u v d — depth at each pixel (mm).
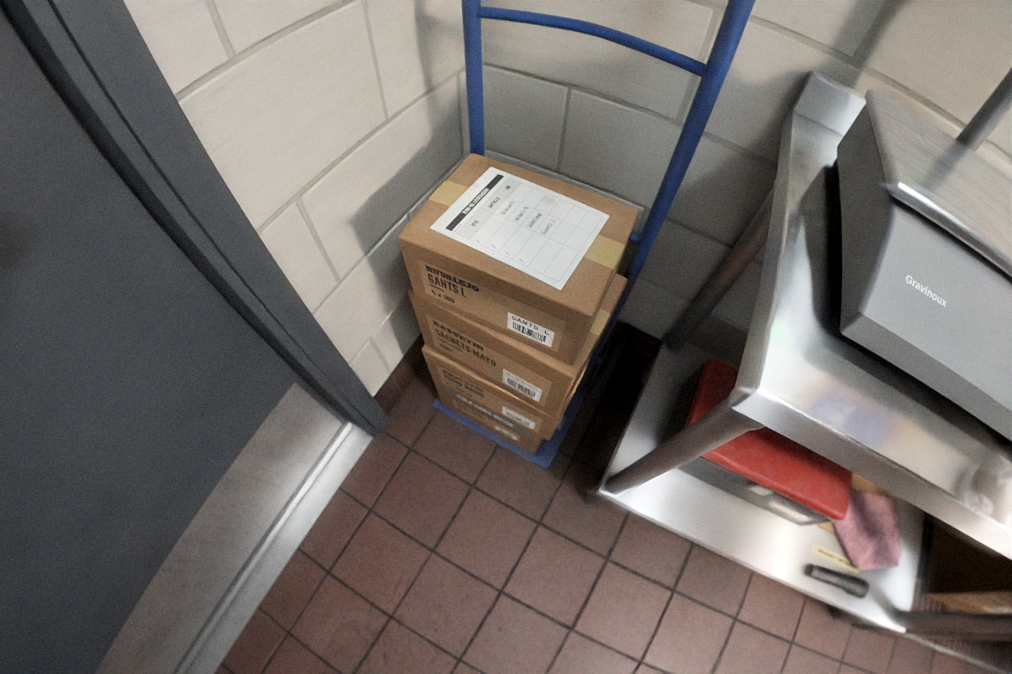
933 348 223
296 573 918
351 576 923
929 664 708
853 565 690
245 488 773
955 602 625
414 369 1159
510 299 508
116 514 477
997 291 205
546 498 1027
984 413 219
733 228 694
